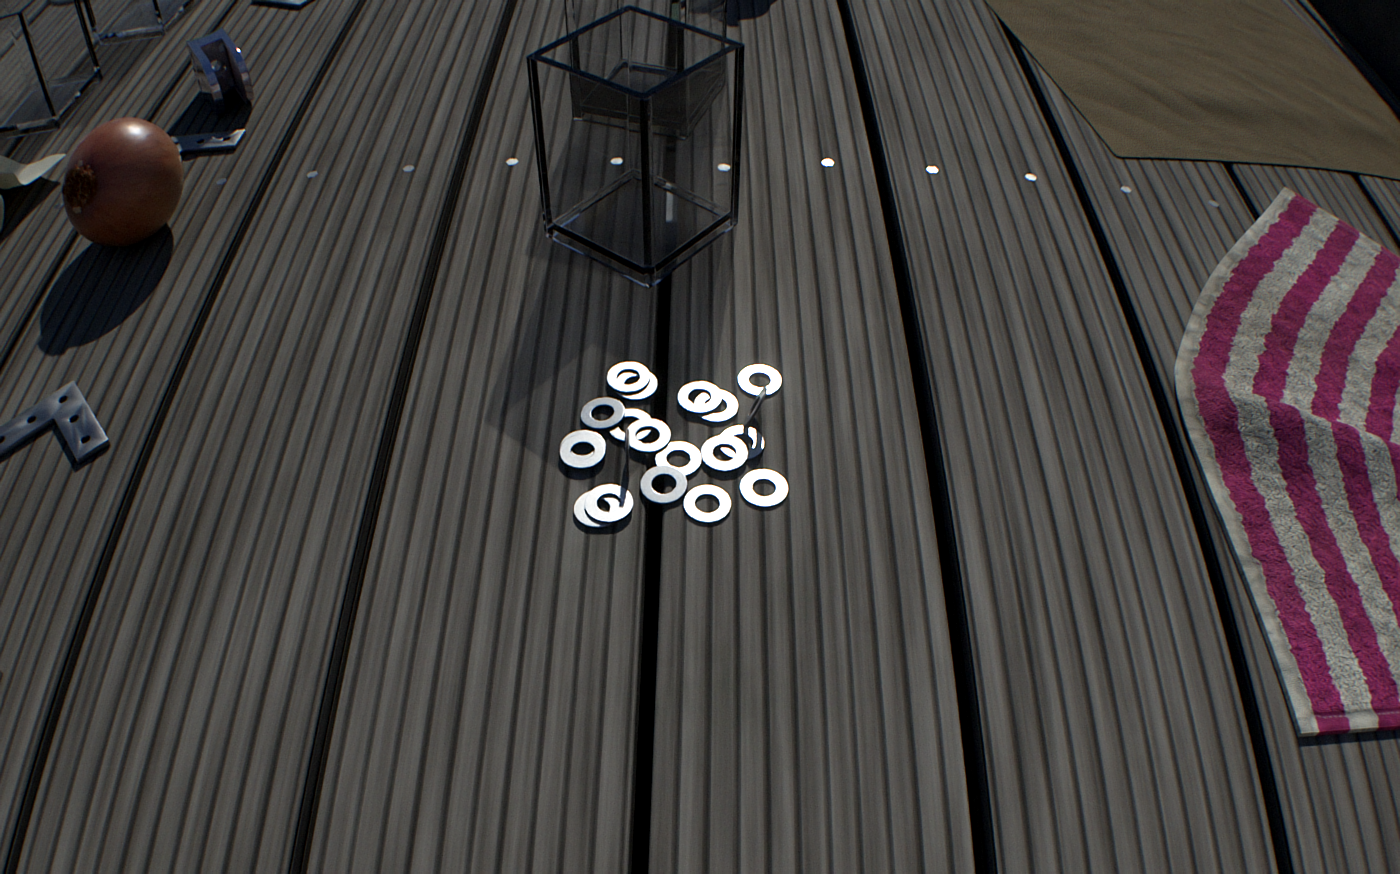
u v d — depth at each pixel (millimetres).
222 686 436
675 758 415
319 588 461
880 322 542
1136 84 678
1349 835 385
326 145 650
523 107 664
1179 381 514
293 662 442
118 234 573
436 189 615
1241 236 591
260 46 743
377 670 440
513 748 420
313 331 550
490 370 529
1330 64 739
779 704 426
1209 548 470
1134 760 408
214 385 532
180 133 677
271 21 768
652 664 661
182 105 700
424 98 676
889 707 424
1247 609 444
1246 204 624
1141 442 497
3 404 536
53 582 469
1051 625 442
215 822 404
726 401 511
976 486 483
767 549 466
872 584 455
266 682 437
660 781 410
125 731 426
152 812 406
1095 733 415
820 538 469
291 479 495
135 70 745
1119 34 724
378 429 510
